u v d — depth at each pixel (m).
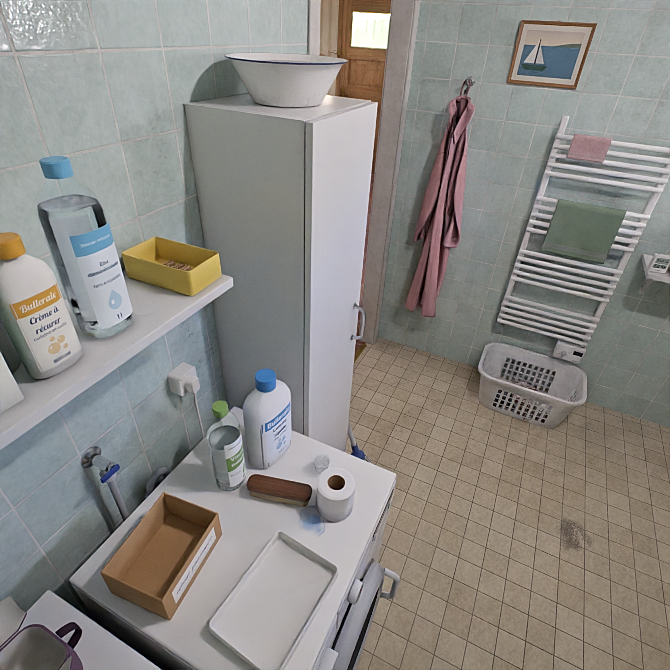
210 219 1.084
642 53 1.790
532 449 2.382
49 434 0.883
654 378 2.451
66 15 0.686
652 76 1.813
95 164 0.803
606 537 1.983
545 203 2.236
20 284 0.562
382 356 2.988
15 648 0.776
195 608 0.908
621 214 2.026
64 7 0.680
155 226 0.976
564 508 2.095
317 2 1.265
